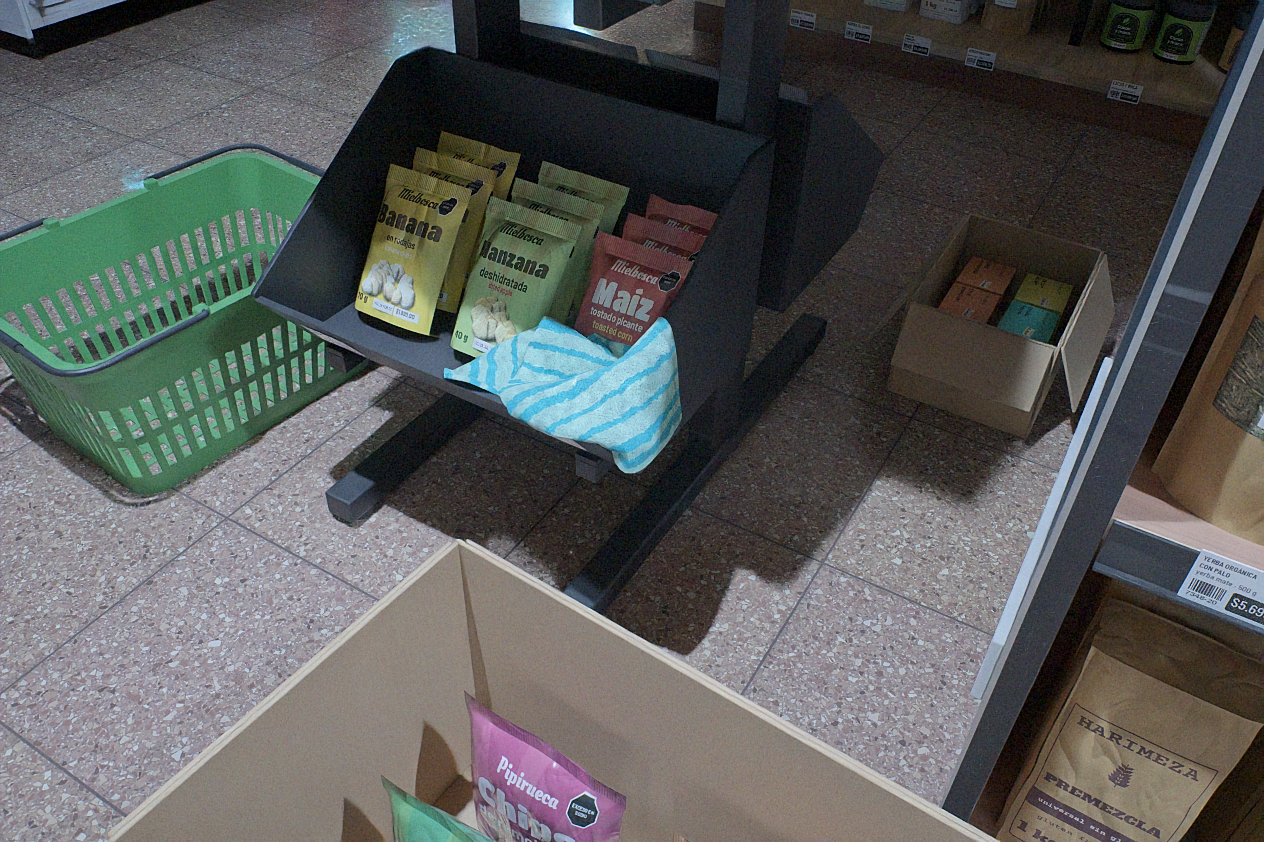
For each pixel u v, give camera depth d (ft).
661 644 3.540
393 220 3.509
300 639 3.497
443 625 2.677
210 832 2.186
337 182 3.461
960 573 3.845
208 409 4.412
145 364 3.616
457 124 3.734
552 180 3.609
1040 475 4.291
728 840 2.584
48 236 4.112
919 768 3.200
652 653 2.337
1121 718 2.303
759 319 5.121
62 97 6.935
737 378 4.010
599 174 3.524
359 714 2.503
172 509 3.952
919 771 3.191
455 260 3.591
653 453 2.865
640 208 3.514
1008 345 4.230
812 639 3.580
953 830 2.037
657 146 3.339
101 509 3.937
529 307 3.308
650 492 3.912
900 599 3.736
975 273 4.979
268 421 4.323
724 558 3.862
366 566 3.765
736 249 3.155
